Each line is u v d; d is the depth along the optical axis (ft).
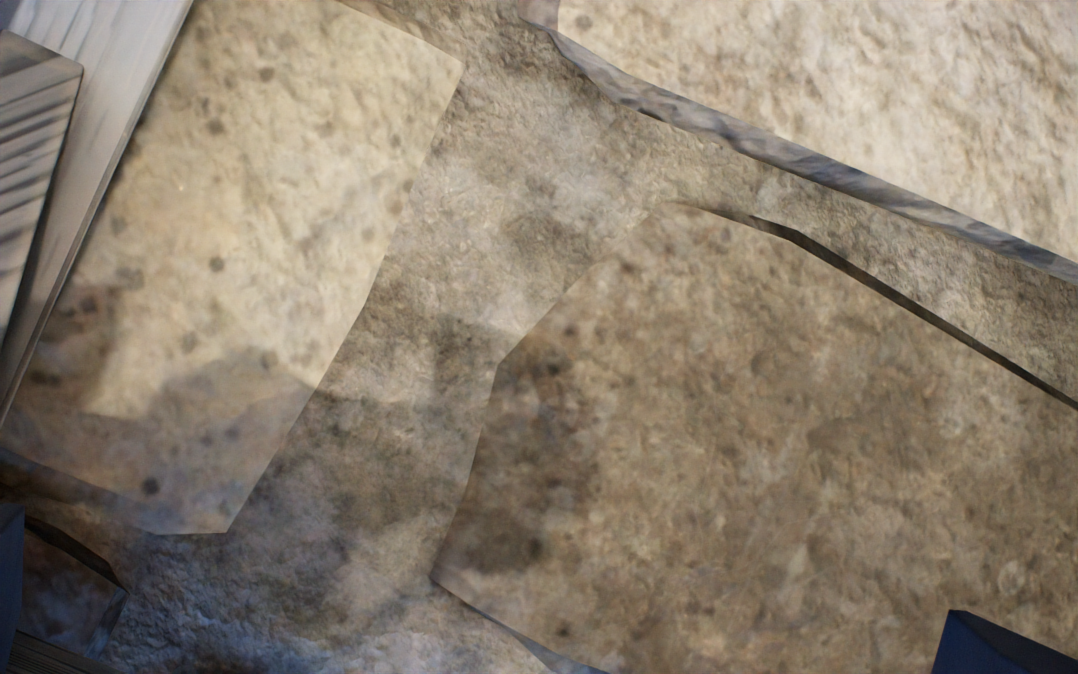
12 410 1.713
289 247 1.789
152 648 1.793
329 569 1.841
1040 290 2.061
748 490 1.937
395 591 1.862
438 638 1.878
